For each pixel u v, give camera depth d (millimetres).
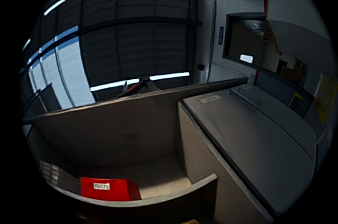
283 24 245
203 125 301
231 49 2679
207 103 413
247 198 88
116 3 1397
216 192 212
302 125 197
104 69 2183
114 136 408
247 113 346
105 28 1669
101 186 139
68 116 238
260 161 156
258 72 1283
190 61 3254
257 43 3163
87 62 1846
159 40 2501
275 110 346
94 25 1267
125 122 399
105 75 2272
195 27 2686
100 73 2178
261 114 332
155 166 642
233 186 142
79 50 1546
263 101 427
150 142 545
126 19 1575
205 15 2089
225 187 170
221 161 201
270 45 3157
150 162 670
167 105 453
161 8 2010
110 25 1606
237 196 119
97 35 1647
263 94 503
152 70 2863
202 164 299
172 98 445
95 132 345
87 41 1564
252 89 564
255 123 290
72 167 291
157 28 2291
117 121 377
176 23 2283
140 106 394
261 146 198
